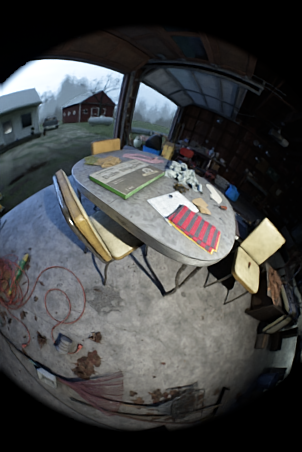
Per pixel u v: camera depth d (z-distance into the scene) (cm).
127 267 107.6
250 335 69.4
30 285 66.4
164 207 53.7
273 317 62.3
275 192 281.2
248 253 93.6
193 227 48.5
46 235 102.8
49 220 115.2
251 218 261.7
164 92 174.1
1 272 55.8
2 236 76.9
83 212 29.7
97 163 68.9
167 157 198.9
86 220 29.7
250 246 90.1
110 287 91.8
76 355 45.2
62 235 109.2
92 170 63.4
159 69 85.3
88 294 82.5
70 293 77.9
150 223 45.7
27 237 92.3
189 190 72.9
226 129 284.6
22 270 66.6
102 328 67.6
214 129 313.0
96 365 43.9
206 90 122.3
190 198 66.2
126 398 25.4
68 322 61.8
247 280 71.9
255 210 327.1
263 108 98.9
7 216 94.7
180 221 48.5
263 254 81.3
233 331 76.0
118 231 75.8
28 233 95.5
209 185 91.2
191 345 67.7
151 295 95.3
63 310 66.6
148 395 29.9
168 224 47.7
